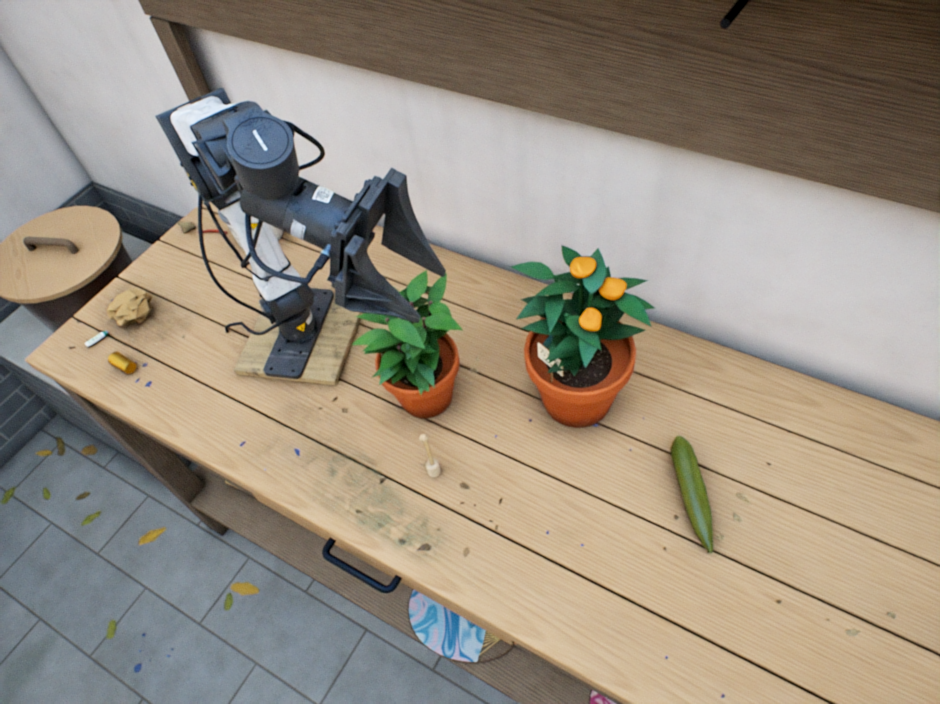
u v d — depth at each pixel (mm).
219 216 1472
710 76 789
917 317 939
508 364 1168
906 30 657
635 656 875
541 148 1055
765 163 836
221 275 1362
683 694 844
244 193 657
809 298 1008
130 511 1980
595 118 913
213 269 1374
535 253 1250
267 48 1203
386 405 1140
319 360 1190
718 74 783
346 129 1259
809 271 973
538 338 1047
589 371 1011
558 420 1077
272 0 1053
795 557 931
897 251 880
